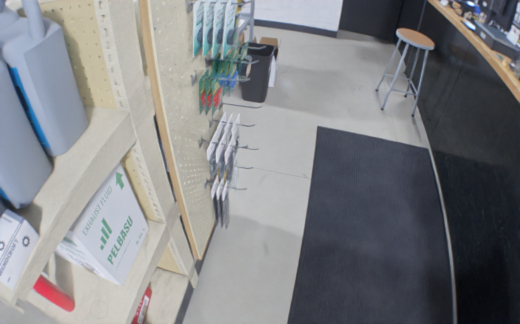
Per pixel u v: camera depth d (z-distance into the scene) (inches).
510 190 38.02
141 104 22.34
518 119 37.83
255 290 49.63
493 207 42.54
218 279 50.78
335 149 76.39
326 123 84.37
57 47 13.97
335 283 50.55
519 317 24.94
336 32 129.25
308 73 104.48
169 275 44.05
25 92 12.93
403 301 46.99
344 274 51.88
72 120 17.11
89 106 21.20
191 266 44.70
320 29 130.16
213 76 30.04
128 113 20.73
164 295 41.41
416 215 61.82
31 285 11.51
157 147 26.82
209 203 45.75
